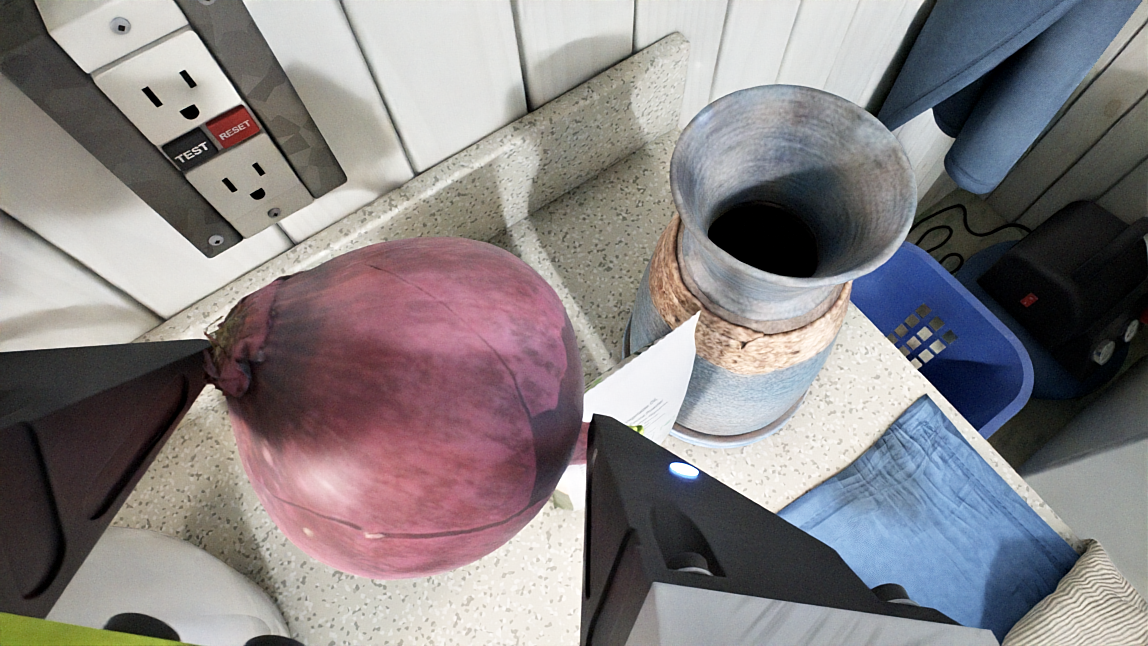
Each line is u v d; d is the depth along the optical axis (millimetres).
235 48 213
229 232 272
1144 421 941
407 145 367
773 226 342
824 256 274
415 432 102
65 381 90
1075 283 1077
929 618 77
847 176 263
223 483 392
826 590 79
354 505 104
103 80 193
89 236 286
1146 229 1036
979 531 365
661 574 74
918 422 391
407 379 102
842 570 86
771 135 269
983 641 73
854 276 222
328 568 371
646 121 458
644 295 327
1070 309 1091
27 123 235
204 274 345
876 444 387
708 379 311
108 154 214
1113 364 1201
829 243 273
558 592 362
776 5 475
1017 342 1098
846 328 420
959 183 724
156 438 109
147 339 345
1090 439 1058
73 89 192
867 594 80
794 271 366
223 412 411
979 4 563
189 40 200
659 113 460
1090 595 327
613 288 437
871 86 711
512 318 112
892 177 244
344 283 110
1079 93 1205
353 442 102
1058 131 1280
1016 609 349
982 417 1088
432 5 302
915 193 234
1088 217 1139
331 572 370
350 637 356
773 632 67
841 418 396
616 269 443
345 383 102
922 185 1281
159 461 399
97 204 277
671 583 73
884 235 236
